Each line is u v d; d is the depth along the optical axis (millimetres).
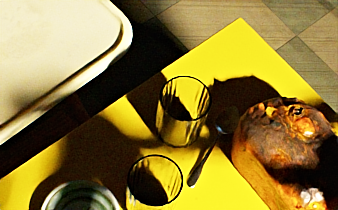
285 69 927
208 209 816
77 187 777
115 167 814
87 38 878
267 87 908
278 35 1863
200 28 1818
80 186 777
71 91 841
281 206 791
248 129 781
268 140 770
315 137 781
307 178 762
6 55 842
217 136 849
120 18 891
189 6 1841
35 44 857
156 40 1773
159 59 1751
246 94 897
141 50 1751
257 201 834
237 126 811
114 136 831
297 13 1909
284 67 928
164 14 1813
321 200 767
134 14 1794
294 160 765
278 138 772
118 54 869
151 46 1762
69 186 772
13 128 796
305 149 769
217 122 864
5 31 858
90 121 833
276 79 917
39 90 833
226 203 825
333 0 1957
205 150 849
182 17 1821
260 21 1870
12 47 849
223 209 820
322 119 800
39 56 853
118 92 1685
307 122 784
